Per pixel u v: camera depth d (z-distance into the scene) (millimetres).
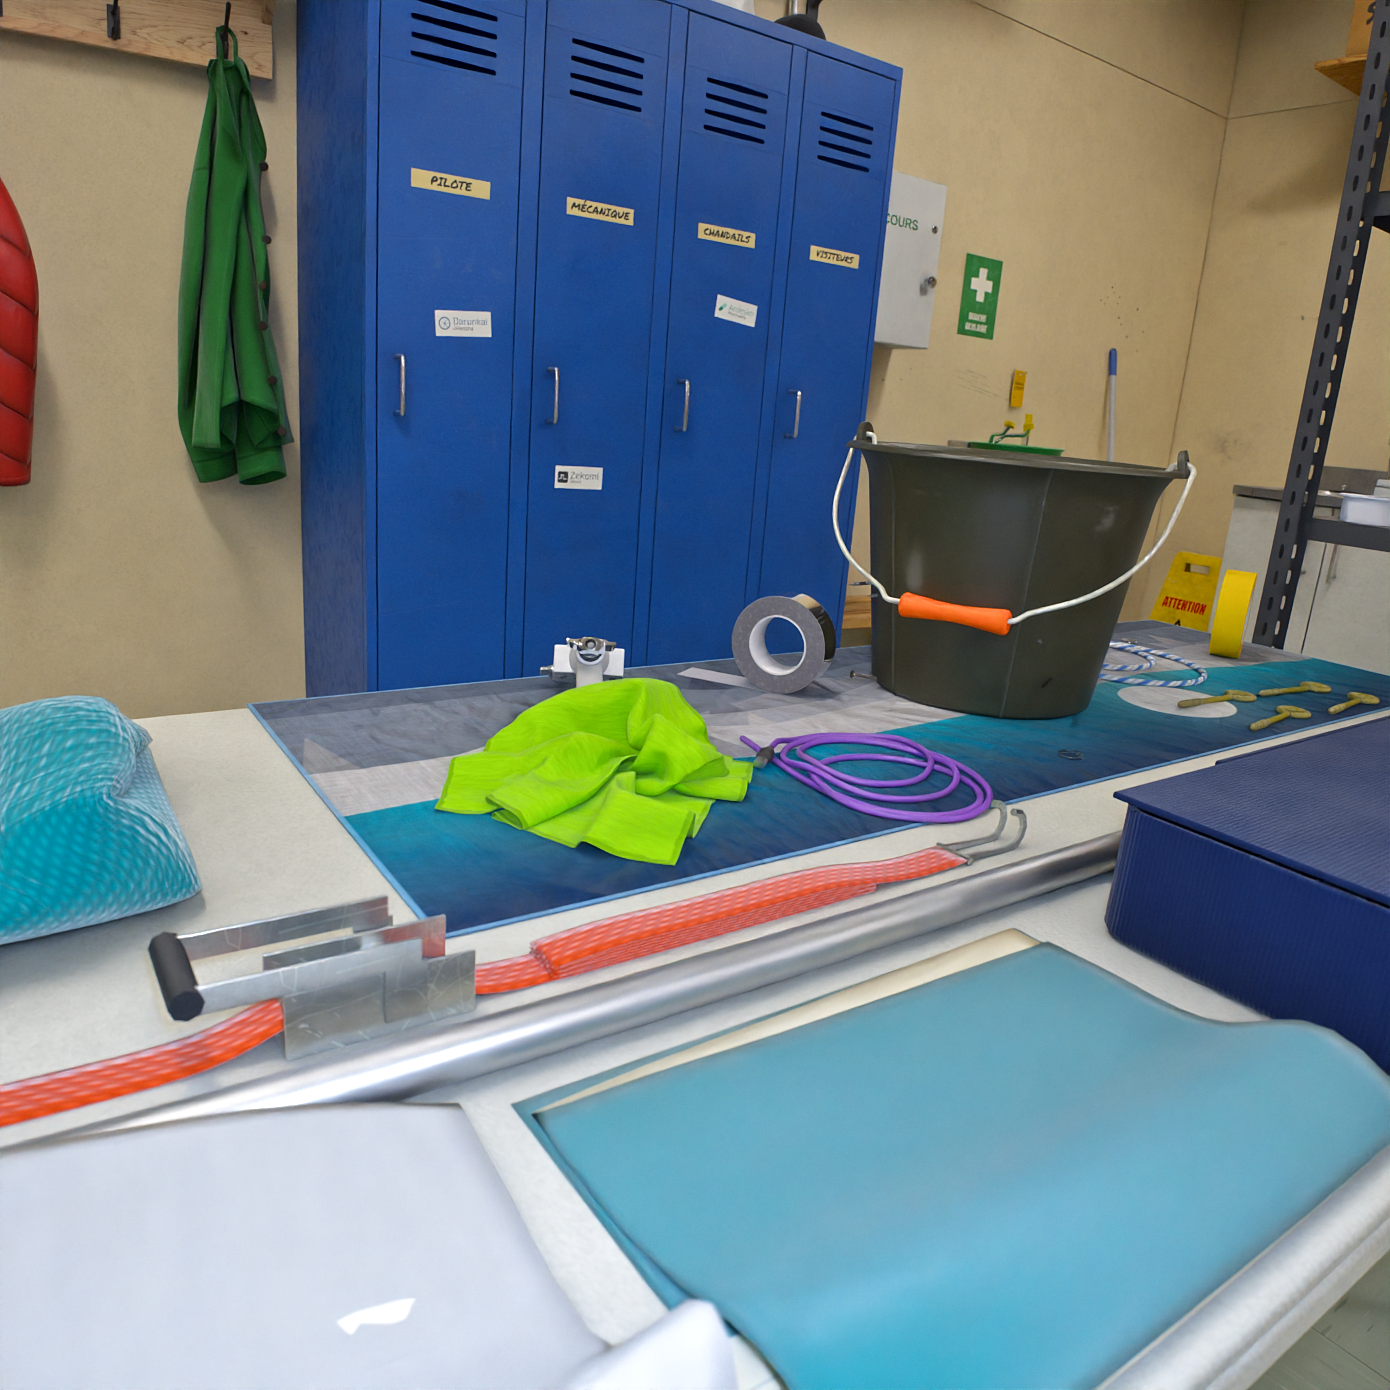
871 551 1016
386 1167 335
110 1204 298
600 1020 419
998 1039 445
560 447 2082
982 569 900
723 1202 339
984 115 3113
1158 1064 418
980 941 534
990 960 514
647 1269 314
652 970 445
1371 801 551
